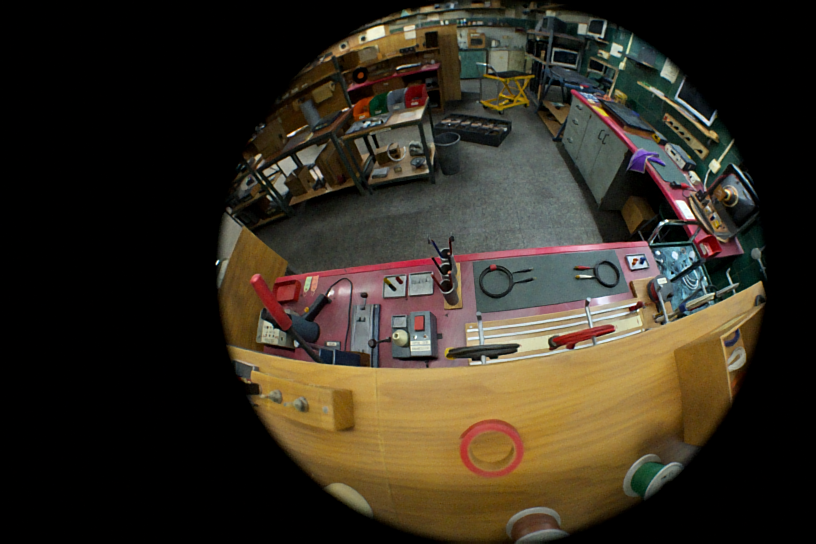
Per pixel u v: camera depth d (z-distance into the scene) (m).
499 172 2.105
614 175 1.507
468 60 3.485
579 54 2.057
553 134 2.488
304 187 1.734
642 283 0.616
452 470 0.139
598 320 0.558
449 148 1.762
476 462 0.135
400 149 2.122
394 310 0.586
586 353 0.191
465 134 2.309
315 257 1.635
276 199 1.588
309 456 0.121
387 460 0.138
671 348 0.187
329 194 2.031
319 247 1.686
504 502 0.122
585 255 0.675
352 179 1.734
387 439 0.148
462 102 3.105
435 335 0.534
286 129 1.284
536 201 1.921
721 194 0.665
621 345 0.193
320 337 0.532
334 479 0.114
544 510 0.114
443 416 0.164
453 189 1.981
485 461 0.145
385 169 1.874
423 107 1.478
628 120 1.257
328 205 1.944
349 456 0.133
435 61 2.396
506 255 0.673
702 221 0.827
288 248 1.688
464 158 2.222
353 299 0.596
